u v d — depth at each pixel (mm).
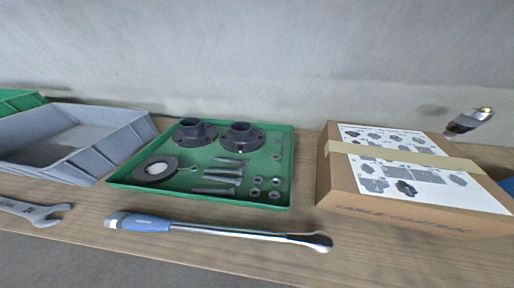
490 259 275
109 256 426
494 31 350
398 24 363
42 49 548
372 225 319
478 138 580
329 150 348
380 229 313
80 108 536
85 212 334
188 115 706
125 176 407
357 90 502
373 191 263
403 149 354
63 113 562
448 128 445
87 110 538
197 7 392
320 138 494
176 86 591
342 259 272
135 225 286
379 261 270
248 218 328
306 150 508
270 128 591
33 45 541
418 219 278
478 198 254
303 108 587
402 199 252
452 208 240
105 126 591
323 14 368
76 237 295
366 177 287
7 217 324
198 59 497
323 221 324
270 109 613
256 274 254
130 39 478
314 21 381
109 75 595
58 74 627
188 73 541
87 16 445
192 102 642
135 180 400
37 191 374
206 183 395
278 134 575
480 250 285
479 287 245
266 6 372
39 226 303
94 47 515
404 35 377
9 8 458
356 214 326
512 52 374
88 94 692
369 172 297
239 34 426
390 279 251
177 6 396
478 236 275
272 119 653
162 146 512
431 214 254
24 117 481
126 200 358
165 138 529
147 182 380
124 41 485
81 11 437
